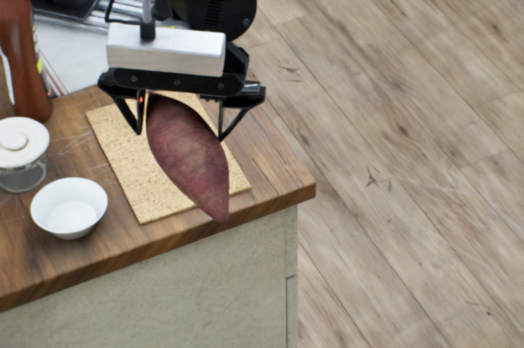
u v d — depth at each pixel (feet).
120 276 4.364
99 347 4.584
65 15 5.088
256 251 4.636
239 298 4.788
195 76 3.236
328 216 7.987
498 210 7.991
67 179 4.349
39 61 4.554
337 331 7.280
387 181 8.216
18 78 4.531
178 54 2.878
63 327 4.408
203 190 3.326
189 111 3.408
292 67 9.145
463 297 7.450
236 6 3.052
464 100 8.827
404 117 8.696
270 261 4.719
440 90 8.909
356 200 8.089
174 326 4.714
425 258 7.694
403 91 8.910
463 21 9.522
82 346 4.533
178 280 4.534
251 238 4.568
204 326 4.805
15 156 4.316
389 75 9.050
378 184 8.197
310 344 7.212
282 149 4.575
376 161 8.364
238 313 4.853
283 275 4.821
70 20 5.154
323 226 7.921
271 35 9.444
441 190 8.141
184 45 2.884
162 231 4.275
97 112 4.734
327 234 7.867
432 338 7.224
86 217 4.316
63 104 4.797
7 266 4.169
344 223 7.936
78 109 4.773
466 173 8.256
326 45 9.335
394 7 9.680
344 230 7.890
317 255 7.734
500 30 9.426
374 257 7.711
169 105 3.419
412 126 8.623
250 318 4.915
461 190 8.137
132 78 3.240
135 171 4.483
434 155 8.396
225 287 4.697
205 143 3.356
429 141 8.503
